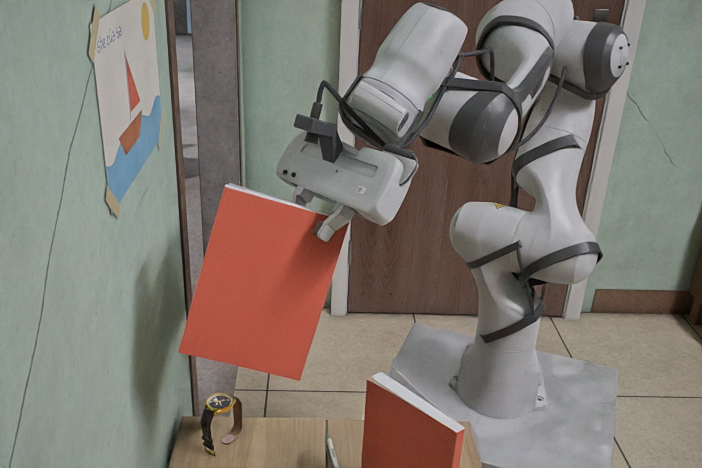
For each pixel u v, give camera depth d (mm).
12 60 556
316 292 896
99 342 800
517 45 1035
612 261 2617
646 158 2445
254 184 2472
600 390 1451
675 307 2699
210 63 2092
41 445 633
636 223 2551
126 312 914
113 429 864
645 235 2572
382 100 812
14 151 563
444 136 937
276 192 2485
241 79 2251
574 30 1185
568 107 1246
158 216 1090
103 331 814
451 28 875
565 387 1456
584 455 1282
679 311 2707
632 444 2064
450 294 2620
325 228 856
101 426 814
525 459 1268
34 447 617
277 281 887
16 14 562
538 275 1234
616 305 2693
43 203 626
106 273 821
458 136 917
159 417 1128
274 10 2222
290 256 882
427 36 866
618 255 2606
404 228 2502
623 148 2429
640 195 2505
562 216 1213
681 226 2558
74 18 695
